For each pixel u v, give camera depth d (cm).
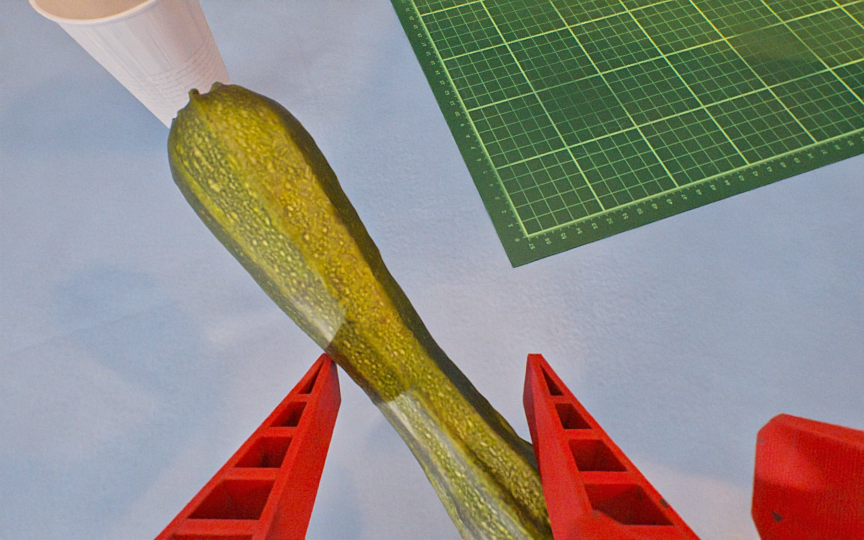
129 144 28.2
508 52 30.5
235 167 10.3
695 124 27.6
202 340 22.8
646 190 25.6
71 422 21.2
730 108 28.0
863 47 30.0
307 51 31.3
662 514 7.9
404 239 24.9
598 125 27.7
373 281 11.3
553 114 28.1
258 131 10.6
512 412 21.0
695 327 22.5
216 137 10.2
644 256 24.2
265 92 29.8
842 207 25.2
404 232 25.1
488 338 22.5
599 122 27.8
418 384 11.4
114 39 19.2
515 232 24.7
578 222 24.9
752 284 23.4
